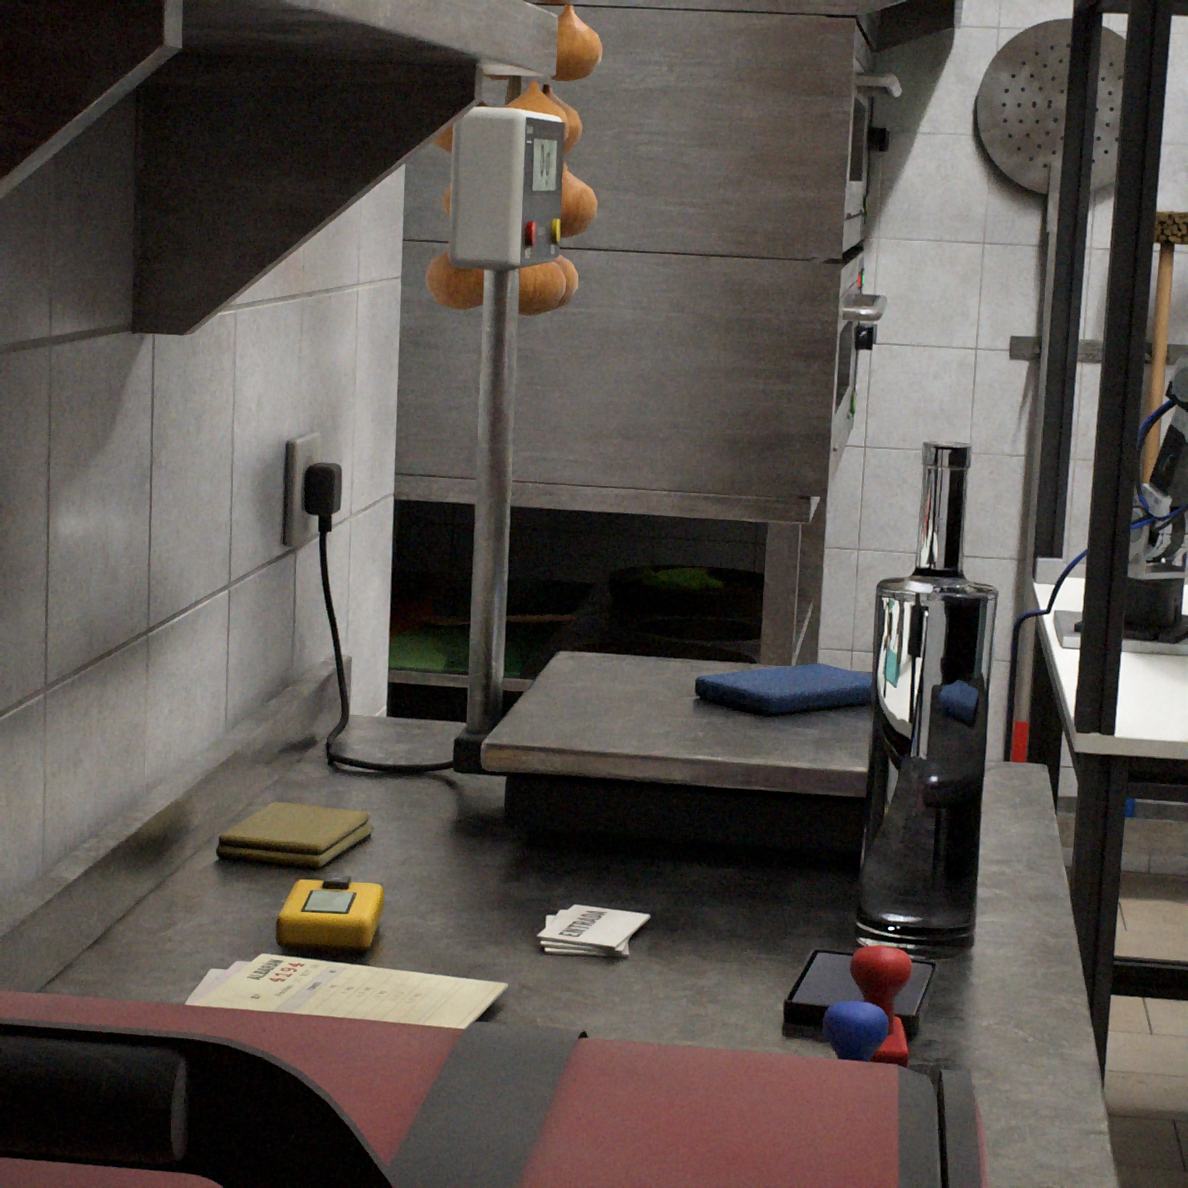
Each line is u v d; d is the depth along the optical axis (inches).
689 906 67.11
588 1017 57.99
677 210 158.10
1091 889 109.51
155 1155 22.15
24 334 57.87
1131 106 103.82
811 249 157.41
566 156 158.48
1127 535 106.34
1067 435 148.03
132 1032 22.38
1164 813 202.13
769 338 158.53
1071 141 145.61
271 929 63.48
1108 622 107.15
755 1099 28.01
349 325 89.83
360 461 92.98
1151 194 104.23
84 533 62.90
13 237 56.80
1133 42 103.45
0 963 55.44
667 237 158.42
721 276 158.35
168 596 70.29
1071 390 147.63
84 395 62.23
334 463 84.01
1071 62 144.98
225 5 42.00
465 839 72.72
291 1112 22.28
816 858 72.41
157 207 65.39
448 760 82.20
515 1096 27.44
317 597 87.71
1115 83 197.29
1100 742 107.73
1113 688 107.33
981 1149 27.64
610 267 159.13
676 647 177.15
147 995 58.13
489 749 70.92
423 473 162.56
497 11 59.32
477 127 71.62
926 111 200.38
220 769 72.14
